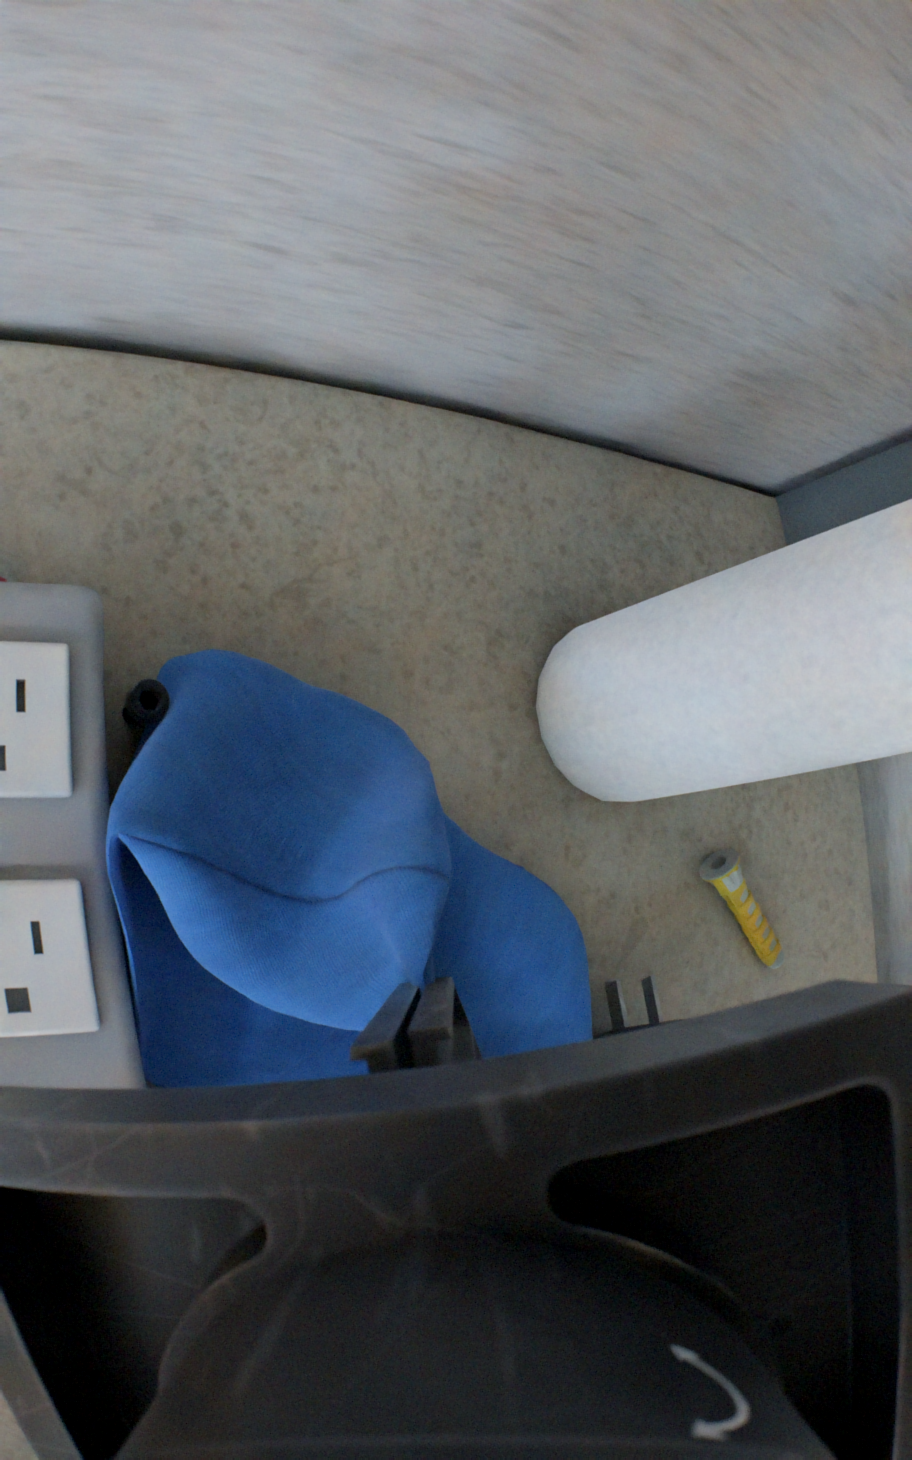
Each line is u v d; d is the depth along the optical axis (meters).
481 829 0.262
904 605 0.179
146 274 0.199
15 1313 0.052
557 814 0.281
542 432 0.335
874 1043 0.065
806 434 0.355
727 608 0.223
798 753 0.219
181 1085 0.184
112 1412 0.058
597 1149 0.061
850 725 0.201
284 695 0.213
